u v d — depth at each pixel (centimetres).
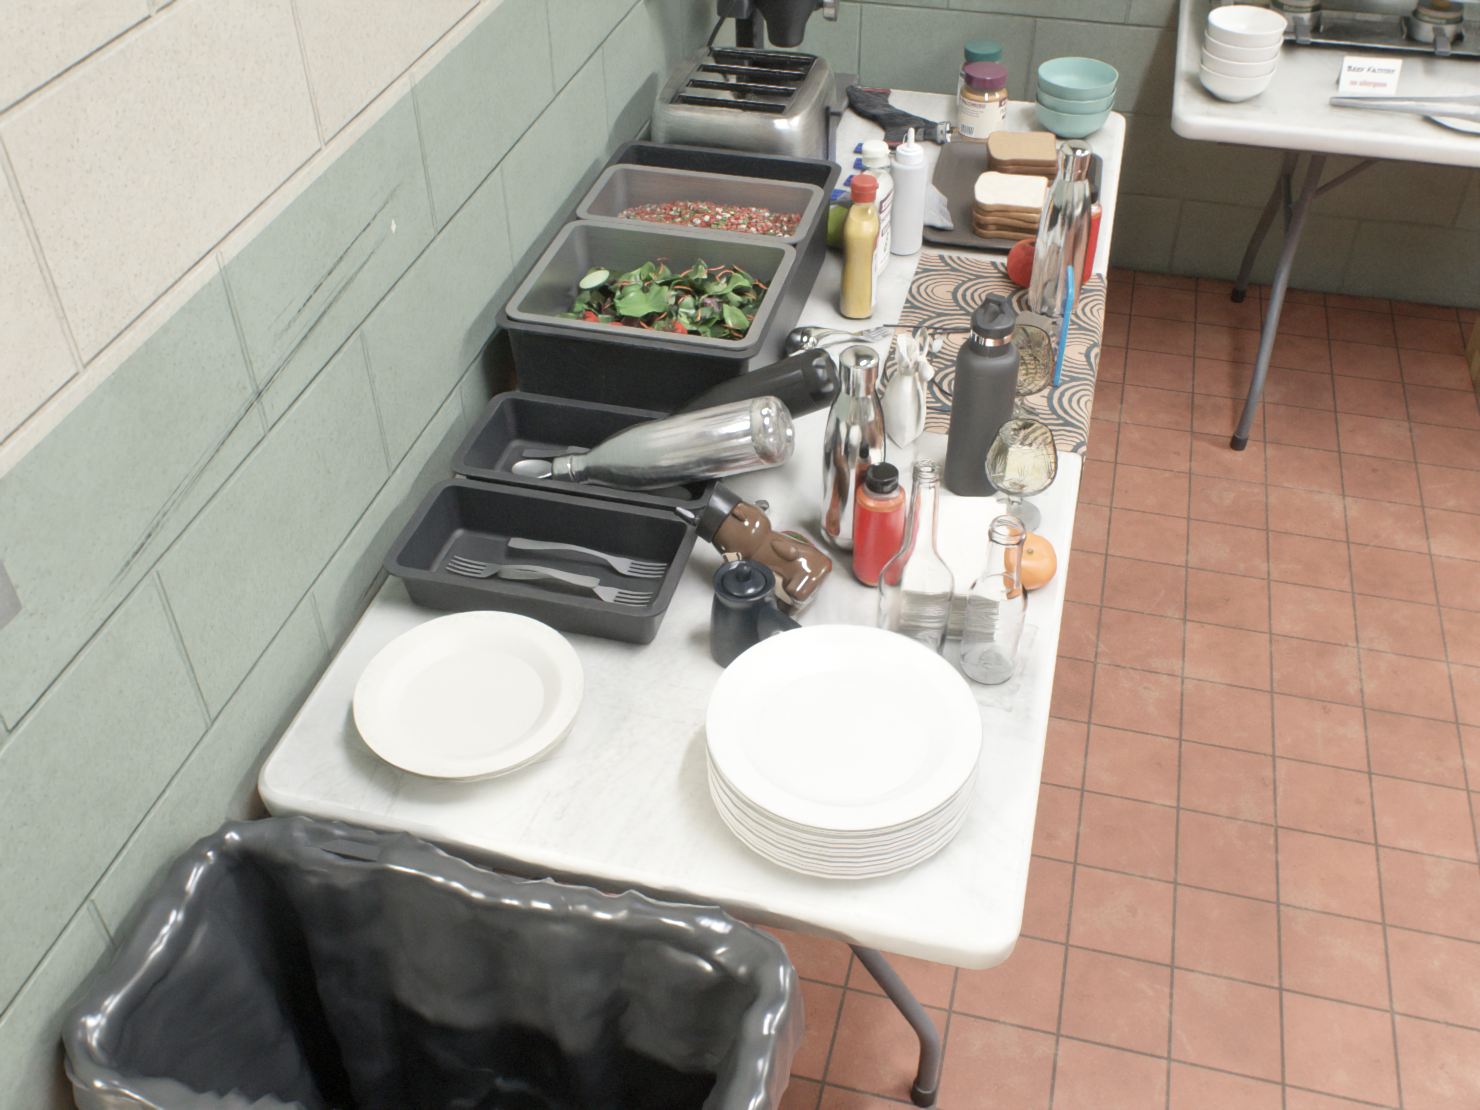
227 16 123.3
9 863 113.0
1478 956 211.9
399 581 165.5
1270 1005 206.0
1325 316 346.7
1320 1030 203.0
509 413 183.2
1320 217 343.6
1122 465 302.7
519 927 130.2
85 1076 115.9
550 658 149.4
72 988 123.6
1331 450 306.0
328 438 152.2
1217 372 328.8
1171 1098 195.4
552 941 129.5
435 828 138.5
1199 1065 199.1
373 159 152.2
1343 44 283.8
